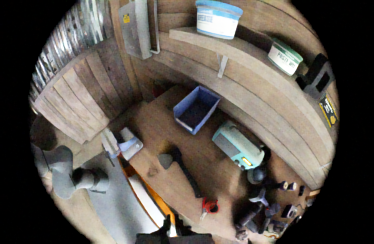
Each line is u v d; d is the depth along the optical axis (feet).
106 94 4.017
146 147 1.699
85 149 4.011
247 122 1.876
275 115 1.300
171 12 1.308
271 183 1.267
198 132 1.900
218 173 1.489
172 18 1.412
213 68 1.698
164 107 2.187
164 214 2.374
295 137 1.100
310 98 0.453
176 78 2.630
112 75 3.740
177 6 1.146
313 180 0.706
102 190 1.288
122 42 2.984
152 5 1.337
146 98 5.587
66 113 2.513
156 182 1.384
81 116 3.315
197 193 1.254
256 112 1.586
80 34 1.554
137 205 1.347
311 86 0.391
